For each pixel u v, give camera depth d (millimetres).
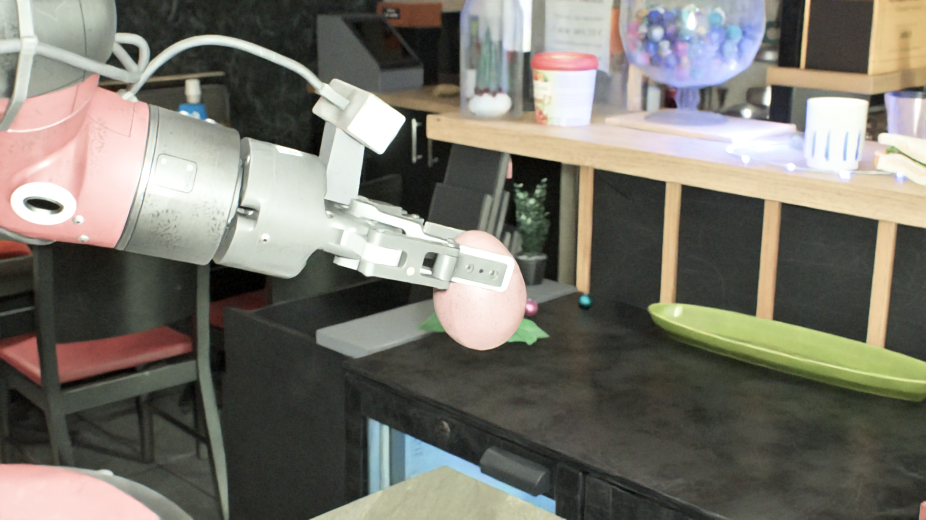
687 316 1821
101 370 2924
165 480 3337
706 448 1403
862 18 2668
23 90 499
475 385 1596
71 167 588
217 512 3154
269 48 4888
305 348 1847
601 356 1709
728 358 1703
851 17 2687
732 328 1781
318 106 723
